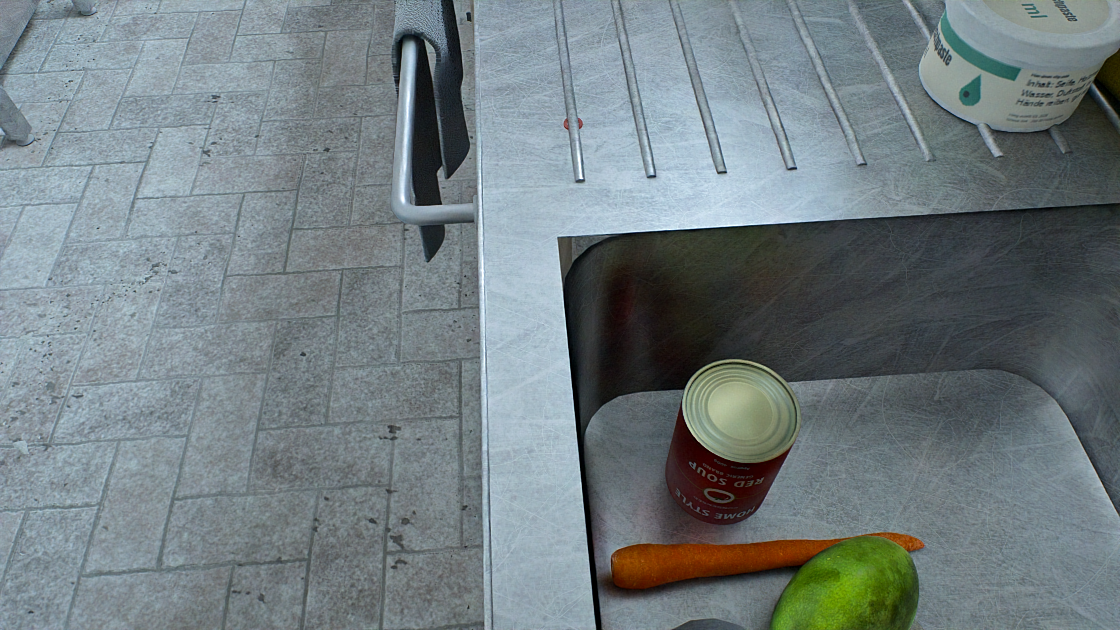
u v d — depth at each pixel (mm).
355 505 1313
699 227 512
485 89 599
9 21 1901
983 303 593
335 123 1893
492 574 378
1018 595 561
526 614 367
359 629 1194
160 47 2080
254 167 1803
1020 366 652
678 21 643
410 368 1474
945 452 628
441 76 713
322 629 1194
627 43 625
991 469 619
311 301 1570
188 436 1392
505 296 479
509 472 410
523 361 451
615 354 602
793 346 618
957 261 553
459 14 2157
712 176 541
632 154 554
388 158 1818
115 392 1447
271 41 2093
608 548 580
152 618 1206
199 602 1219
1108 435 594
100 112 1923
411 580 1237
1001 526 592
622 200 527
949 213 519
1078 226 534
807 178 539
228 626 1198
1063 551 580
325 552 1265
